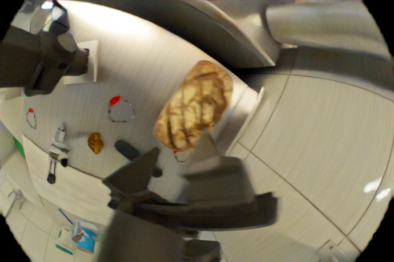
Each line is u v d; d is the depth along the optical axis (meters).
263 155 0.211
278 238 0.108
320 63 0.136
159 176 0.303
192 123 0.178
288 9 0.098
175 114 0.178
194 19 0.174
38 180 0.180
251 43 0.167
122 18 0.163
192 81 0.175
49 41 0.050
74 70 0.135
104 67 0.192
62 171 0.217
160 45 0.211
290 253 0.075
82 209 0.279
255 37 0.159
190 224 0.059
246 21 0.145
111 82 0.208
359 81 0.059
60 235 0.196
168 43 0.214
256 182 0.199
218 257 0.084
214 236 0.208
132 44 0.194
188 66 0.243
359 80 0.059
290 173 0.150
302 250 0.064
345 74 0.086
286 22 0.116
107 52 0.182
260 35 0.160
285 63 0.222
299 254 0.062
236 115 0.295
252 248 0.129
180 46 0.223
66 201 0.247
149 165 0.142
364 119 0.053
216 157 0.052
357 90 0.065
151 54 0.213
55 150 0.143
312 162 0.123
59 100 0.172
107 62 0.190
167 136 0.190
